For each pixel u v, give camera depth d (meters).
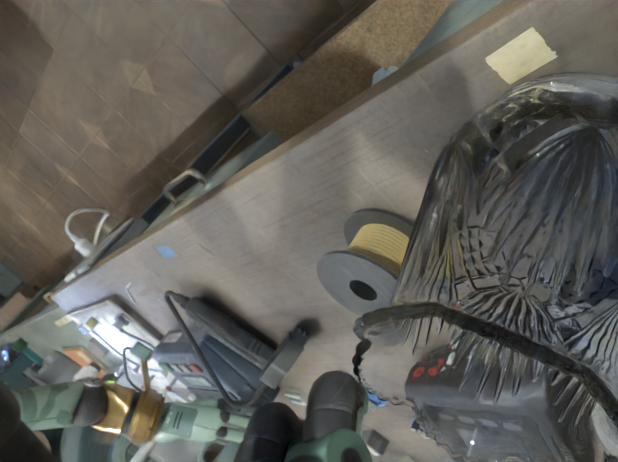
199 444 1.338
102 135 2.389
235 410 0.711
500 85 0.283
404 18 0.990
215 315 0.652
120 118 2.214
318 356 0.650
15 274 5.136
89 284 0.921
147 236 0.661
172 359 0.782
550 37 0.253
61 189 3.069
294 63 1.527
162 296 0.778
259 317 0.656
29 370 2.114
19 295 5.117
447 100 0.305
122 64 1.948
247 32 1.543
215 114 1.882
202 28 1.621
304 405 0.803
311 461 0.103
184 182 1.296
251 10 1.480
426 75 0.301
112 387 0.682
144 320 0.900
